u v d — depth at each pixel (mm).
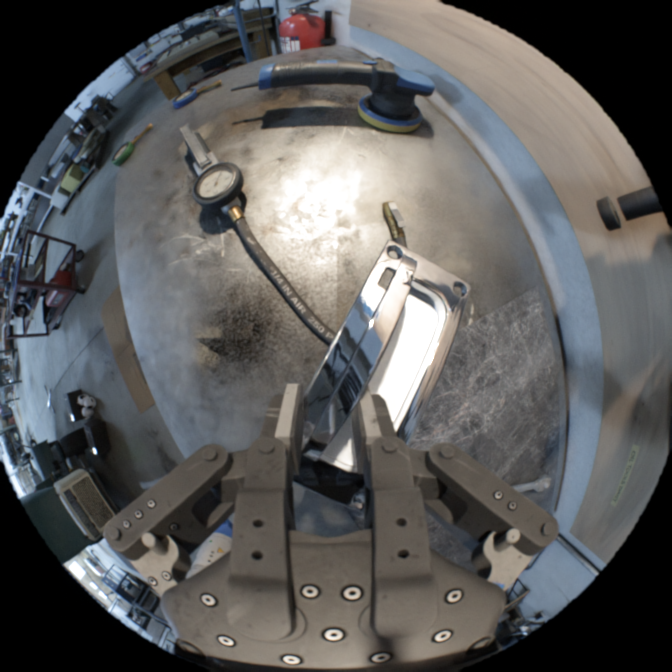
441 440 286
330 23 172
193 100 251
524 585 363
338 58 255
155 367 273
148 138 252
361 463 87
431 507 68
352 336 132
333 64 154
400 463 67
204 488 57
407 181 274
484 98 163
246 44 267
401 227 262
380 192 273
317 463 117
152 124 249
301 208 272
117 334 1134
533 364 287
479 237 279
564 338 295
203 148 235
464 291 142
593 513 145
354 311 135
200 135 242
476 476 58
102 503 731
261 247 256
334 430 93
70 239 1070
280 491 54
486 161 285
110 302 1123
